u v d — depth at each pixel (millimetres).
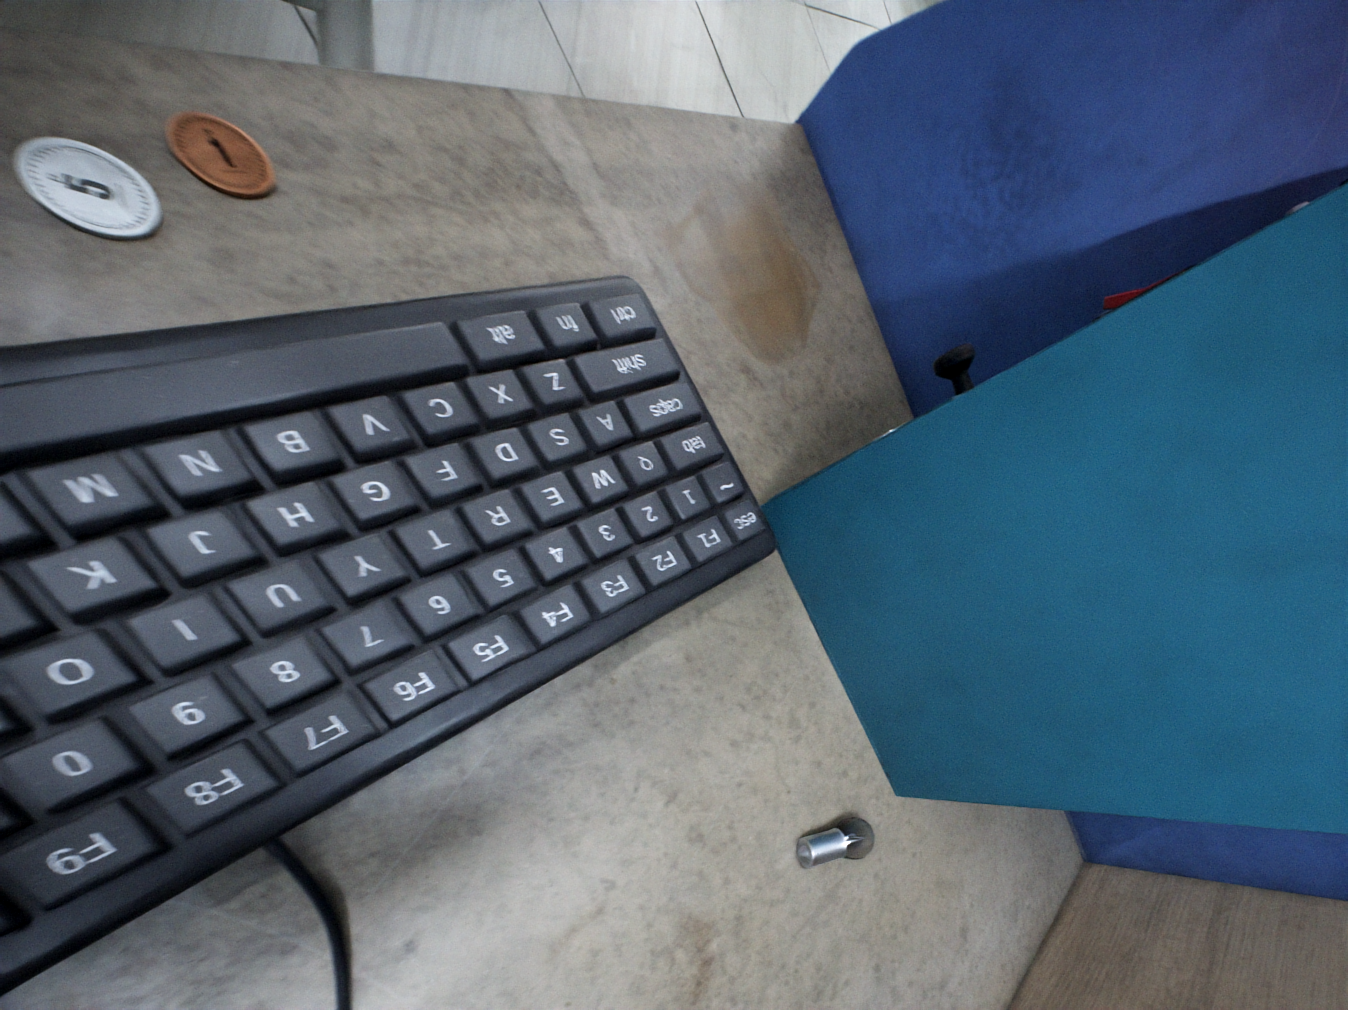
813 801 317
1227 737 211
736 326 308
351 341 183
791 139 346
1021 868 450
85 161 161
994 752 288
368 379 184
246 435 165
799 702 316
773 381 322
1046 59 271
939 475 230
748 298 314
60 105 160
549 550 213
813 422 340
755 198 323
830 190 362
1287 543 171
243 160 182
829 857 301
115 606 147
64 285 158
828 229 361
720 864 277
